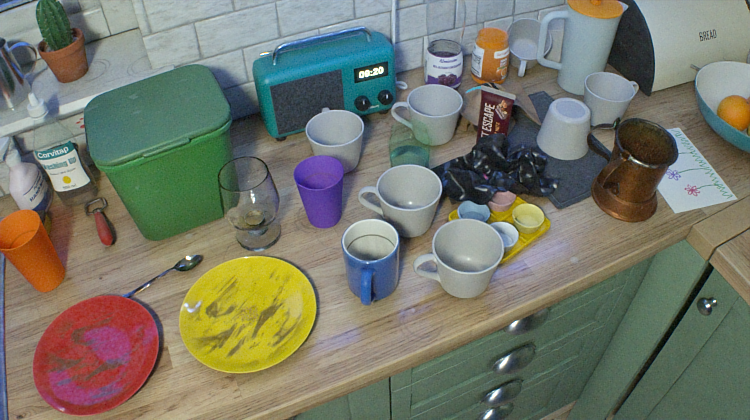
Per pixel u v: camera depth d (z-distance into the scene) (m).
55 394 0.712
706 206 0.950
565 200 0.961
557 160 1.031
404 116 1.134
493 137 0.958
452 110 1.078
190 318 0.801
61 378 0.735
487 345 0.962
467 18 1.214
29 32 0.996
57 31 0.904
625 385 1.255
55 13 0.888
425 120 1.015
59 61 0.928
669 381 1.158
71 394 0.717
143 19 0.916
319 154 0.982
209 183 0.886
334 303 0.834
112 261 0.893
